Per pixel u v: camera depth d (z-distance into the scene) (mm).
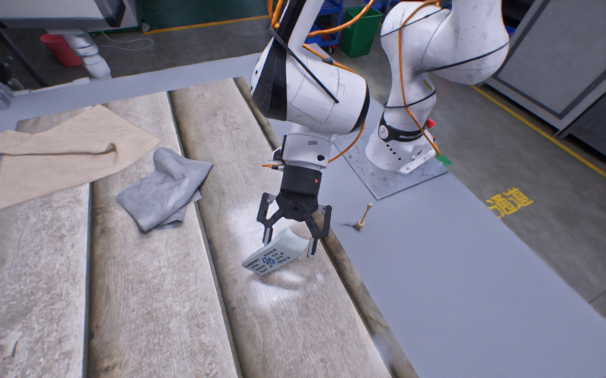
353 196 702
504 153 2142
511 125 2374
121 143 753
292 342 486
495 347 495
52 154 752
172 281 546
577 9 1926
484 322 522
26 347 467
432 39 483
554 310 540
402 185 720
